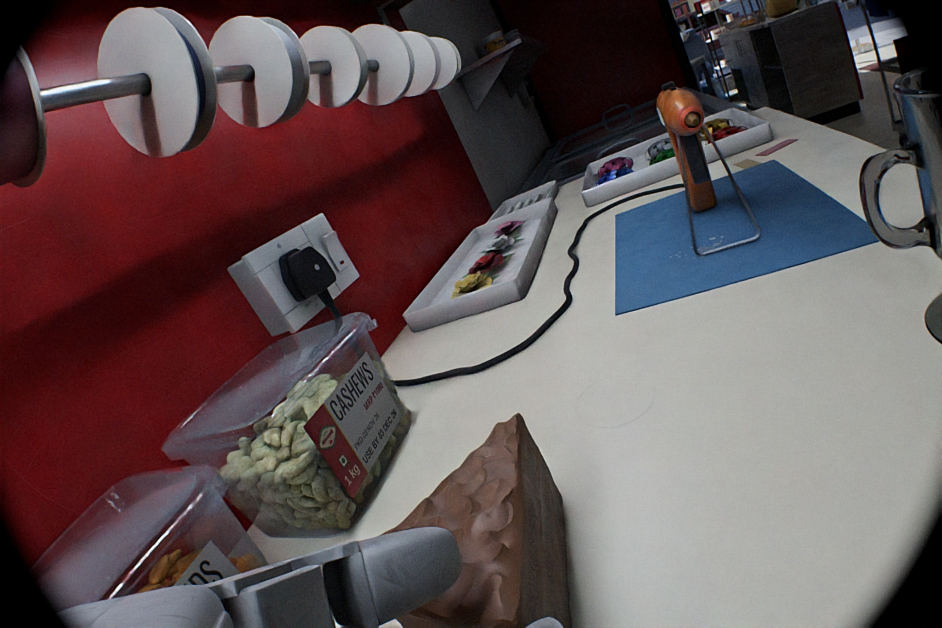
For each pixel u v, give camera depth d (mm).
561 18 1870
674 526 200
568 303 453
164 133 304
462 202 947
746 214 449
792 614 142
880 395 201
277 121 428
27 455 236
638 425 269
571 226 702
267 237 465
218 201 422
